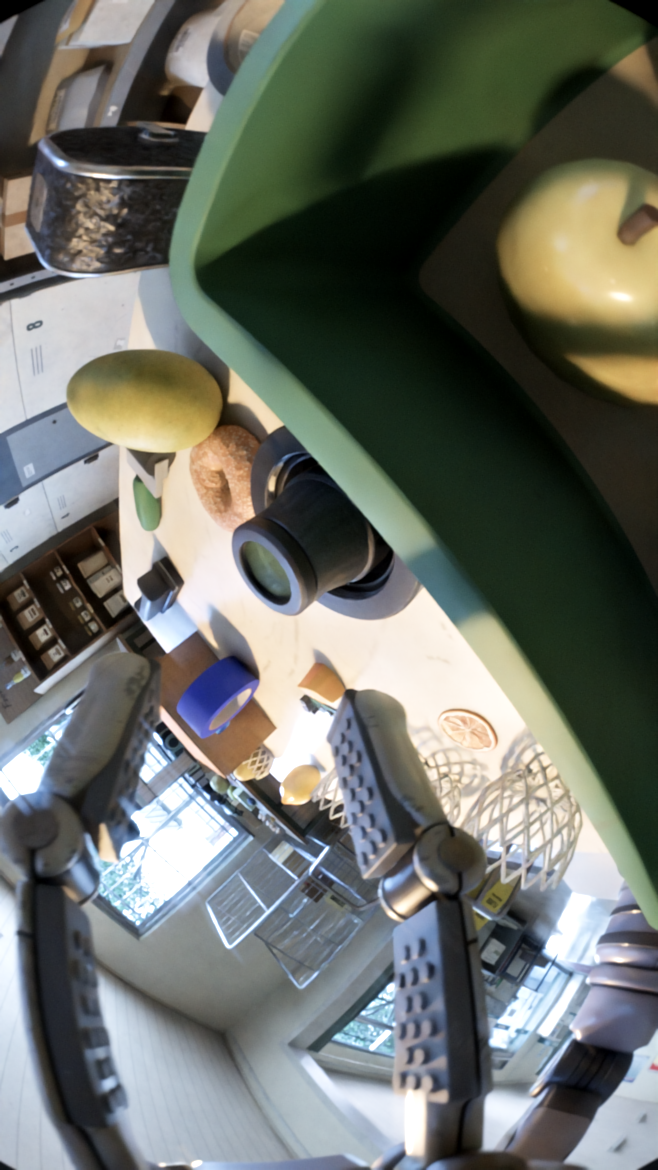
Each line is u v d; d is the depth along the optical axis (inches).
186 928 81.69
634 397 2.28
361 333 3.24
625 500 4.32
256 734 22.98
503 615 2.58
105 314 40.14
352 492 2.78
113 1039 34.11
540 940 123.77
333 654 13.09
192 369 7.68
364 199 2.55
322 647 13.32
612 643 3.42
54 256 2.64
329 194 2.30
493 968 100.68
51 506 70.42
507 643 2.58
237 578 14.74
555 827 10.12
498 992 114.03
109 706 2.05
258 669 19.27
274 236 2.56
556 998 126.22
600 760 2.66
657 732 3.54
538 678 2.57
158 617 29.19
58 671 82.95
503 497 3.20
